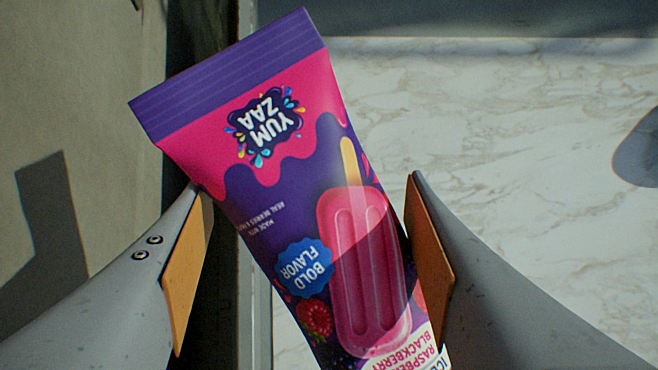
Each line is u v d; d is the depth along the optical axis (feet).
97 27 0.868
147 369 0.340
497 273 0.376
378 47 1.570
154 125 0.488
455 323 0.377
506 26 1.623
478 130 1.537
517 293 0.355
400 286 0.504
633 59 1.622
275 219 0.475
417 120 1.530
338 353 0.498
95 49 0.857
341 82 1.538
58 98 0.712
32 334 0.314
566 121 1.562
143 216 1.138
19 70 0.607
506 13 1.632
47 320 0.326
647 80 1.610
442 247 0.424
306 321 0.502
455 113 1.543
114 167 0.944
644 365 0.298
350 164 0.490
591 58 1.612
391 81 1.550
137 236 1.111
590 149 1.549
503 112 1.554
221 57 0.498
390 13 1.604
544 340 0.313
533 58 1.599
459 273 0.386
